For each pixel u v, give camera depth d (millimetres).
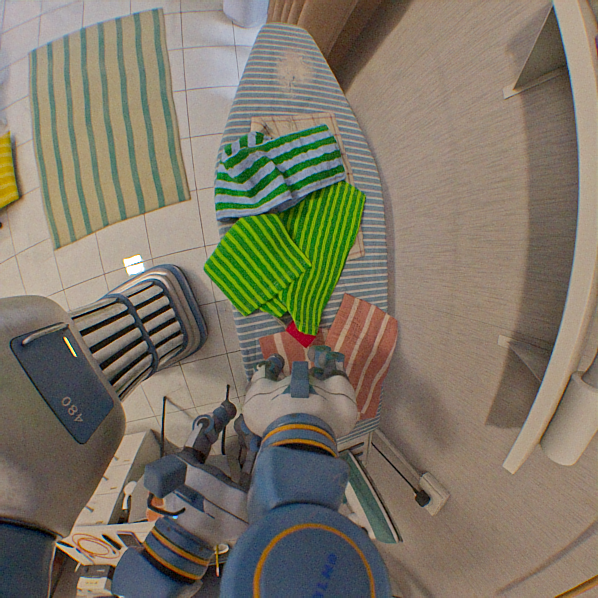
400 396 572
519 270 205
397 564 668
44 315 216
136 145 657
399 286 484
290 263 326
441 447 431
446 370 393
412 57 186
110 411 315
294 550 60
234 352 1210
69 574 640
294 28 168
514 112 117
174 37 441
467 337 327
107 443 283
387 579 56
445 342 383
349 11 148
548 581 142
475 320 303
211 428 212
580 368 144
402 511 620
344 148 287
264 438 141
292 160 264
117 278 876
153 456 1142
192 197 852
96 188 672
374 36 212
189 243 934
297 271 333
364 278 391
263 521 70
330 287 374
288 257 323
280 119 244
